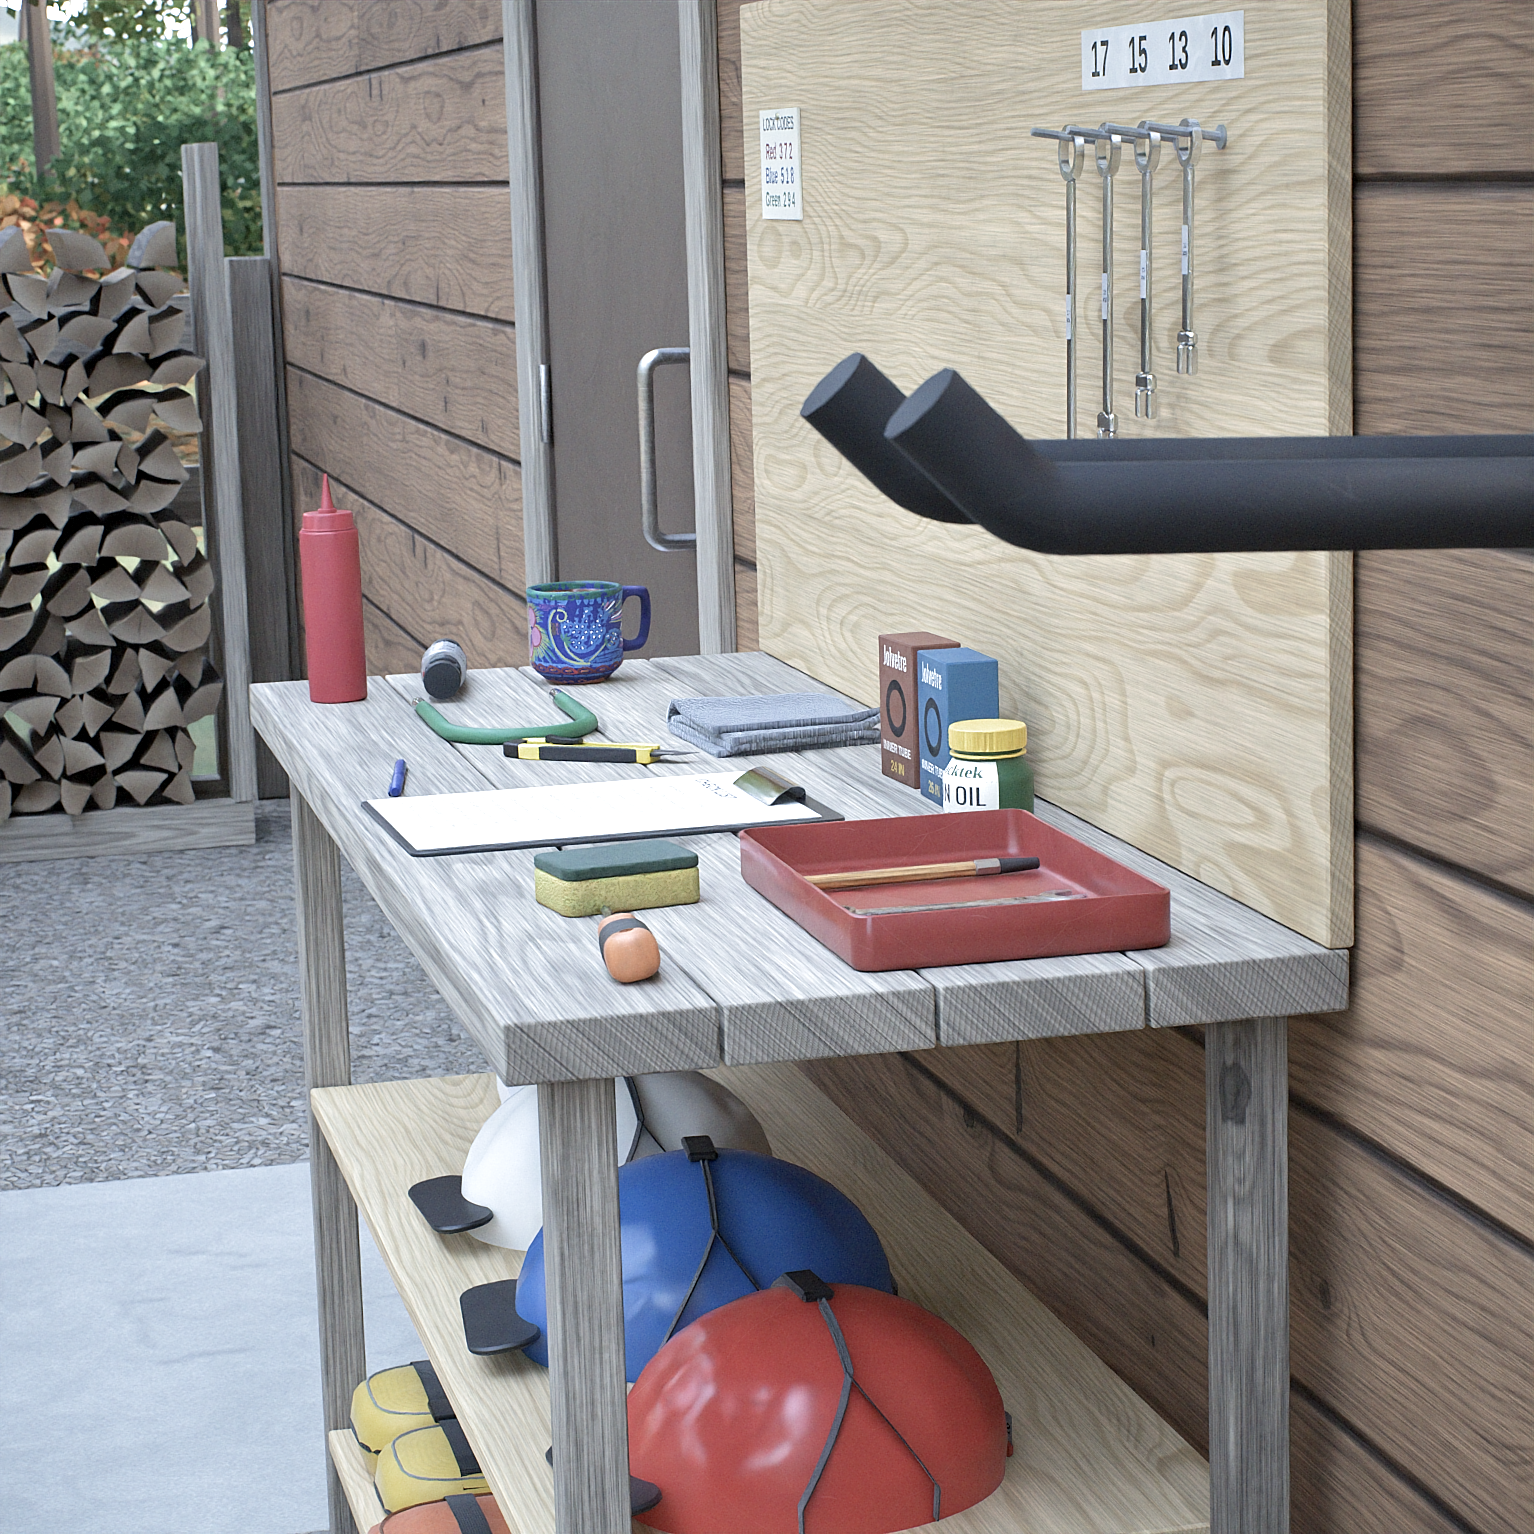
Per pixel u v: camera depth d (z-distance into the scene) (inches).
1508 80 72.65
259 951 246.86
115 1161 195.24
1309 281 81.31
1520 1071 75.33
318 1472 147.49
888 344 115.95
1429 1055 79.88
